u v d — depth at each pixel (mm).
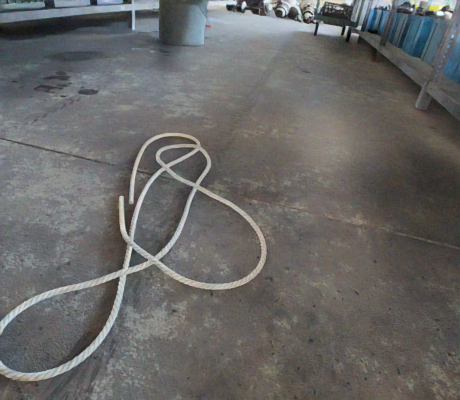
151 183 586
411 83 1778
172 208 532
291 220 545
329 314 392
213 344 341
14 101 843
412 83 1784
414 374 334
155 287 395
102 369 303
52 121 760
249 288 413
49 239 438
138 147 697
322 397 305
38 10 1354
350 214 581
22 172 565
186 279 403
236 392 301
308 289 422
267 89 1218
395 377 330
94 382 291
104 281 382
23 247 418
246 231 507
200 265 436
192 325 358
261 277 431
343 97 1274
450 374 337
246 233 503
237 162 693
